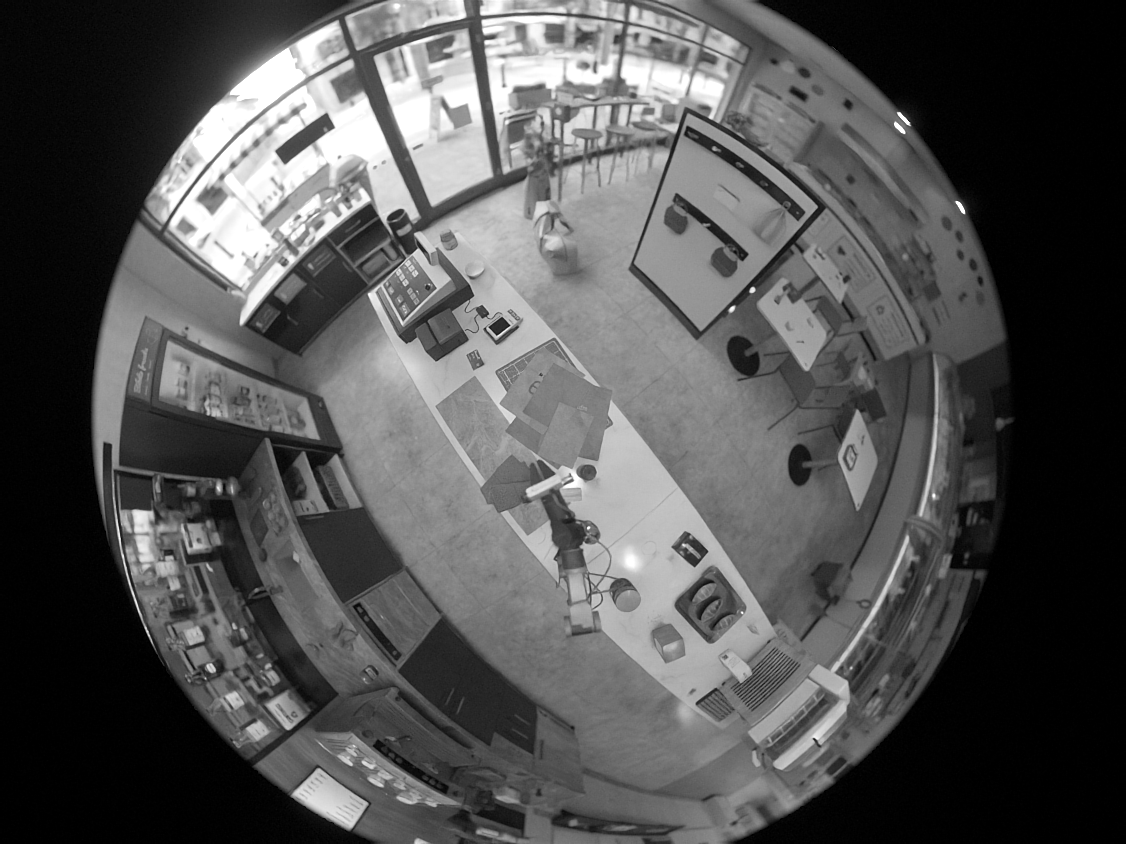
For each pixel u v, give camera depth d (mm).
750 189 865
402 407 2039
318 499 1403
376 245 1895
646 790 1028
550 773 743
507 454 1061
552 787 629
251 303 1275
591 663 1642
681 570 968
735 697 656
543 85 2742
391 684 829
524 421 1081
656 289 2163
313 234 1334
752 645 860
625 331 2166
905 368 2239
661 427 2015
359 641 880
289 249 1233
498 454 1060
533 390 1107
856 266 1751
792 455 1941
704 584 948
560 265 2163
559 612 1744
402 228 1993
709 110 1948
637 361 2116
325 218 1418
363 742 370
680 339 2160
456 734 764
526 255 2321
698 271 1635
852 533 1767
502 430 1078
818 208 614
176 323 596
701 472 1948
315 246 1400
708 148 842
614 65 3762
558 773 766
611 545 996
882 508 1685
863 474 1190
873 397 1343
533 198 2148
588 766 1279
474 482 1934
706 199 1146
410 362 1137
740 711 553
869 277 1638
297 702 381
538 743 1012
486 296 1200
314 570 949
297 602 902
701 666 855
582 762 1304
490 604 1752
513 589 1780
